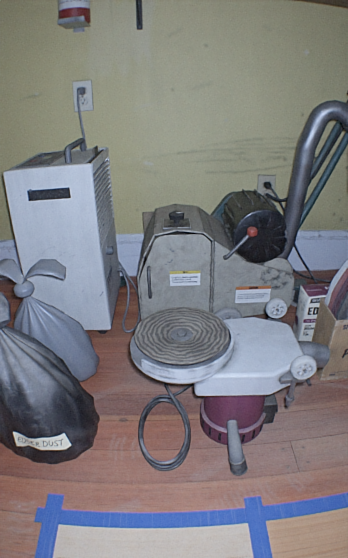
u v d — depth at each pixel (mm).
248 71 1189
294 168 938
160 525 617
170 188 1395
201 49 1150
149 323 724
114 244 1283
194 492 685
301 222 1140
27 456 713
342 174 1373
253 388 647
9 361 676
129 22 1097
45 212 962
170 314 750
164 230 1049
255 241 1051
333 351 910
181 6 1073
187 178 1377
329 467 712
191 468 740
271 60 1168
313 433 803
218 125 1284
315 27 1102
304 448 767
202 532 601
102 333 1188
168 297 1131
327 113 823
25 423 676
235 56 1163
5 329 711
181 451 753
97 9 1068
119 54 1151
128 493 684
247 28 1112
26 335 768
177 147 1320
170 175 1370
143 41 1132
